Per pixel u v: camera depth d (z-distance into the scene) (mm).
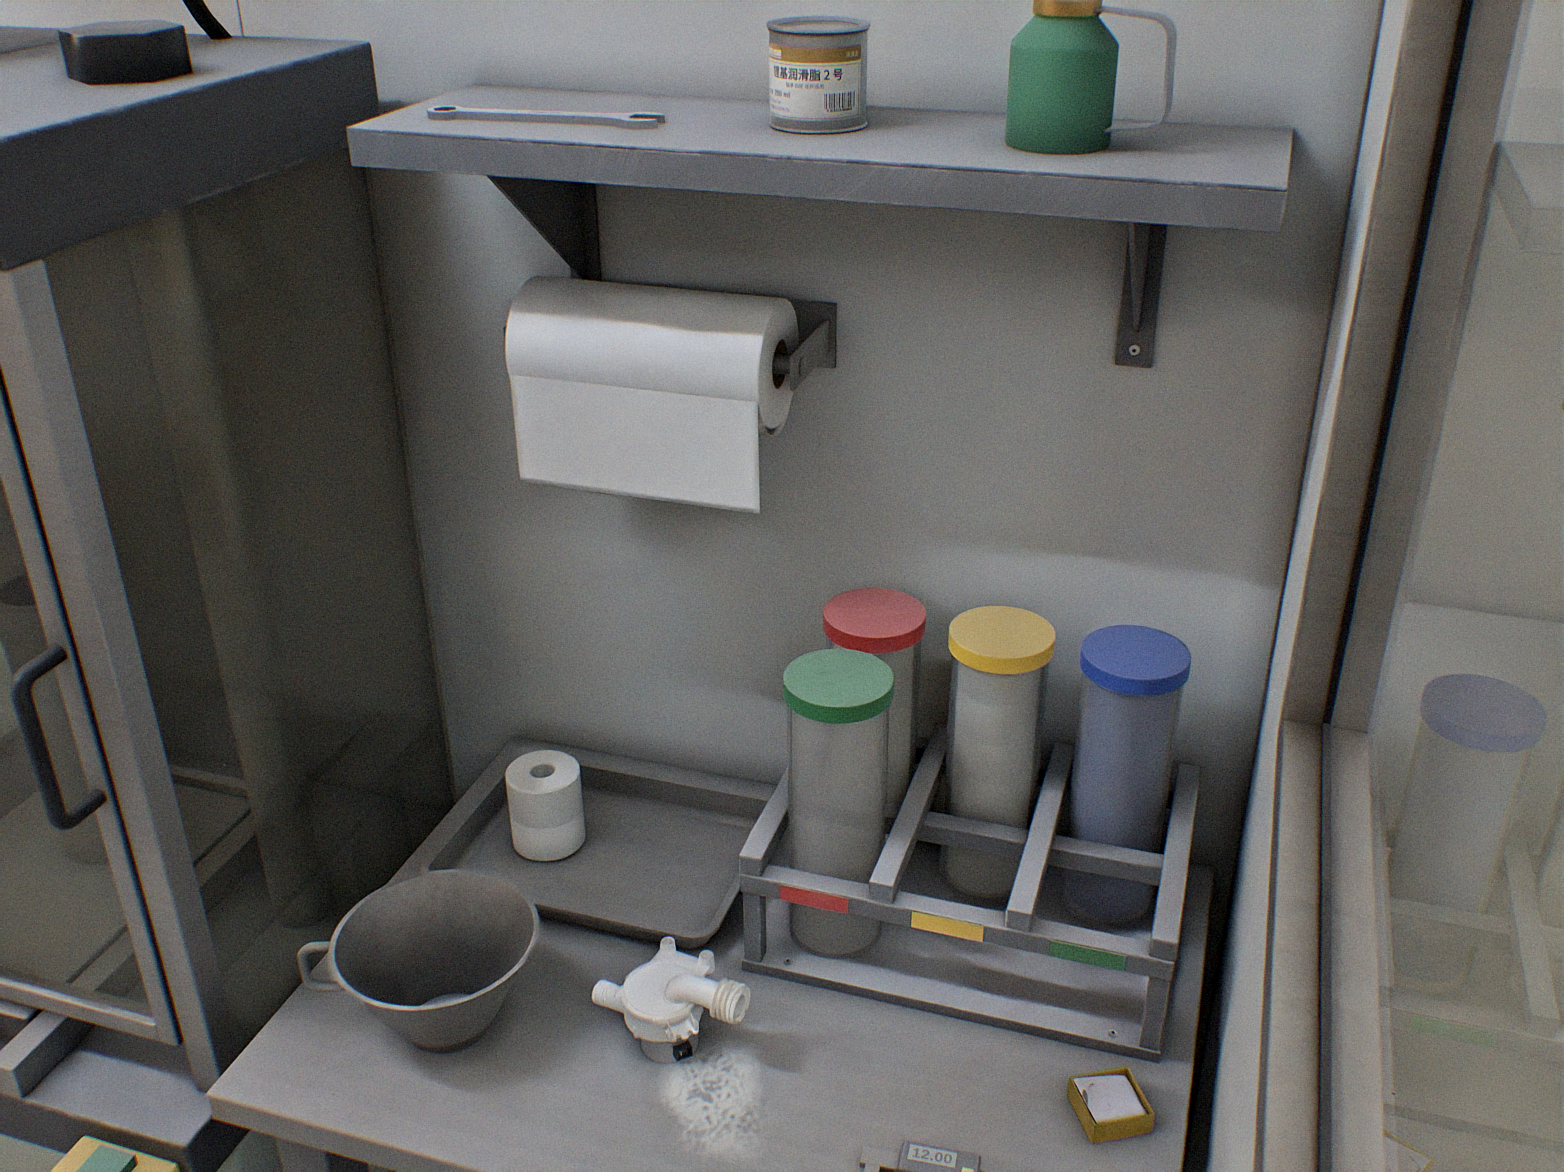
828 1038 1236
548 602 1542
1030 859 1239
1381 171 801
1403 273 820
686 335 1207
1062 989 1268
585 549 1496
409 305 1430
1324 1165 645
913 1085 1190
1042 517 1324
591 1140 1143
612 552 1488
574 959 1322
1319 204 1132
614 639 1537
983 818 1333
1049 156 1030
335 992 1286
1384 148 803
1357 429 867
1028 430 1290
